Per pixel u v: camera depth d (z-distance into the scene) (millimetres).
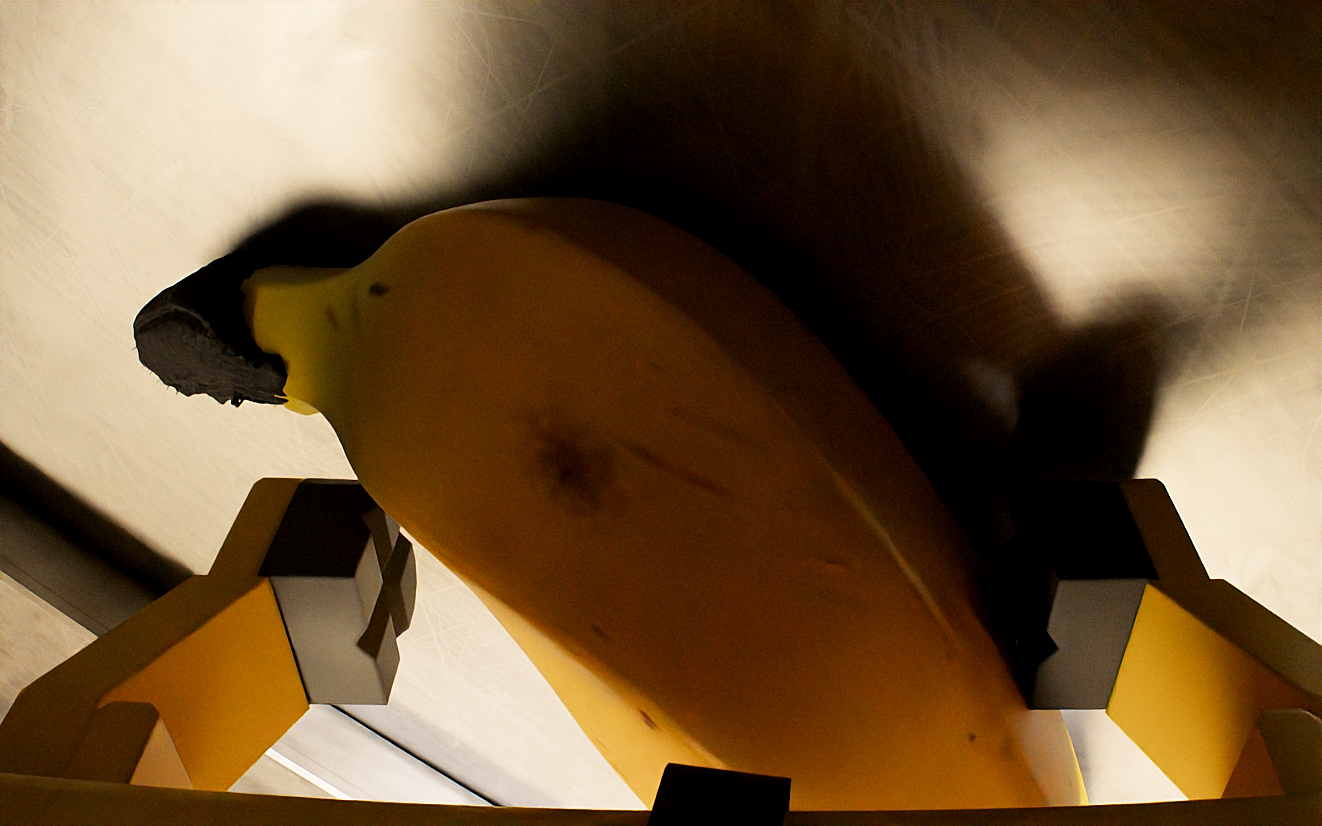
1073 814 71
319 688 113
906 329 116
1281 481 113
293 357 116
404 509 100
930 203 106
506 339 96
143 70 122
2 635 228
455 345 98
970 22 93
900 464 110
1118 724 109
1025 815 71
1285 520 117
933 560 103
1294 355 104
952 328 114
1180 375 109
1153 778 152
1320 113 88
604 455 95
